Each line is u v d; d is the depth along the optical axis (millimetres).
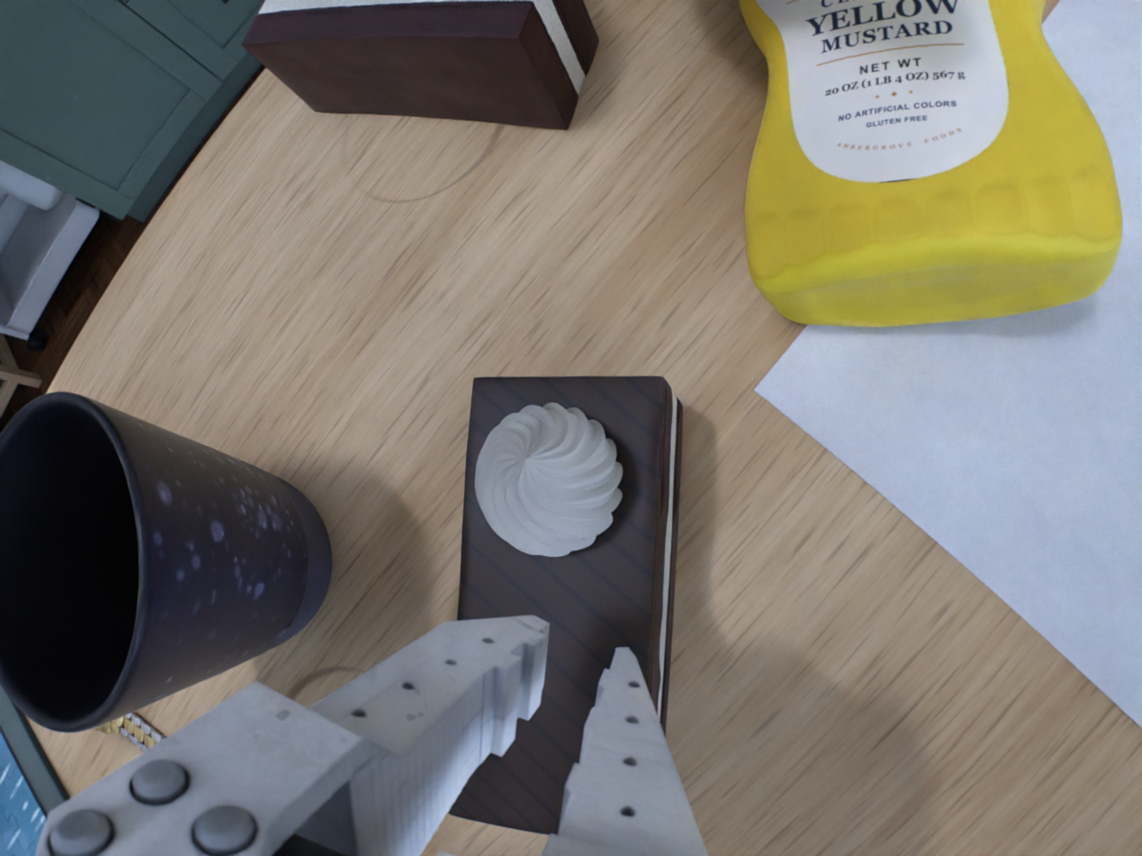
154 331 280
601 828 74
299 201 264
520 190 235
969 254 136
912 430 187
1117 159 177
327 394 246
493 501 158
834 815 179
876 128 148
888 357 192
